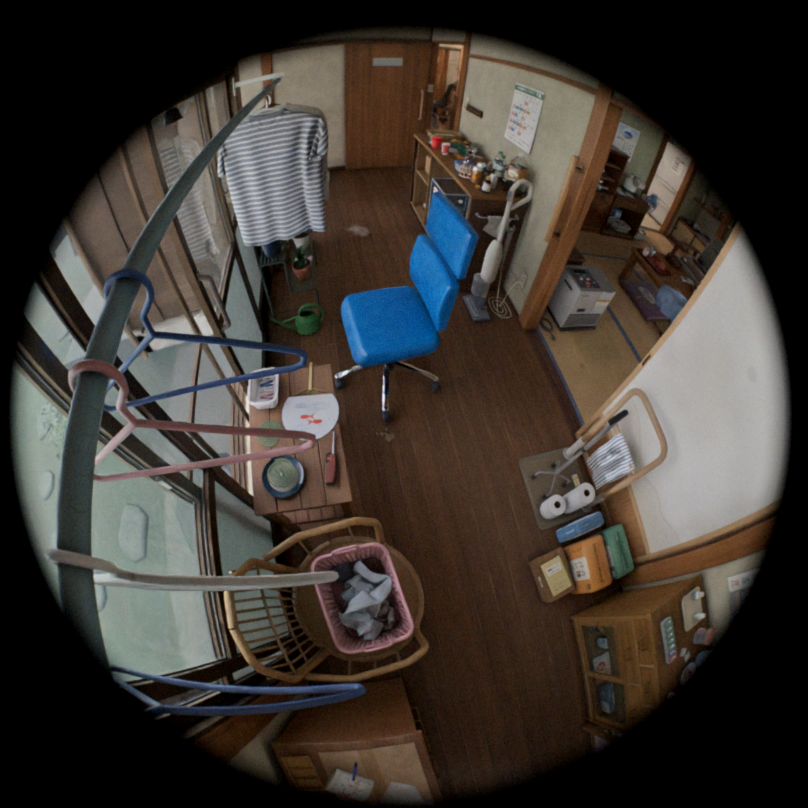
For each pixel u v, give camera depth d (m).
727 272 0.773
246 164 1.186
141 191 1.542
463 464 2.060
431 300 1.695
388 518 1.894
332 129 3.269
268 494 1.343
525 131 1.691
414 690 1.437
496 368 2.392
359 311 1.871
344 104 2.948
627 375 2.459
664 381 1.308
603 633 1.501
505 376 2.365
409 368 2.199
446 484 1.999
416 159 2.850
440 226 1.462
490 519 1.911
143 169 1.396
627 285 2.955
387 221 3.200
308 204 1.494
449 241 1.423
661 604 0.987
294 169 1.301
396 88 2.810
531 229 2.119
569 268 2.312
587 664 1.391
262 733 0.684
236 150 1.104
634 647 1.027
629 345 2.621
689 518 1.177
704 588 0.995
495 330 2.556
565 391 2.339
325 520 1.723
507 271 2.592
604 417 1.668
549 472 1.919
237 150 1.106
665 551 1.333
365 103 2.958
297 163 1.280
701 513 1.096
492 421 2.199
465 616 1.650
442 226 1.444
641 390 1.369
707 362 1.013
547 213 1.875
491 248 2.095
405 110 3.139
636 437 1.570
